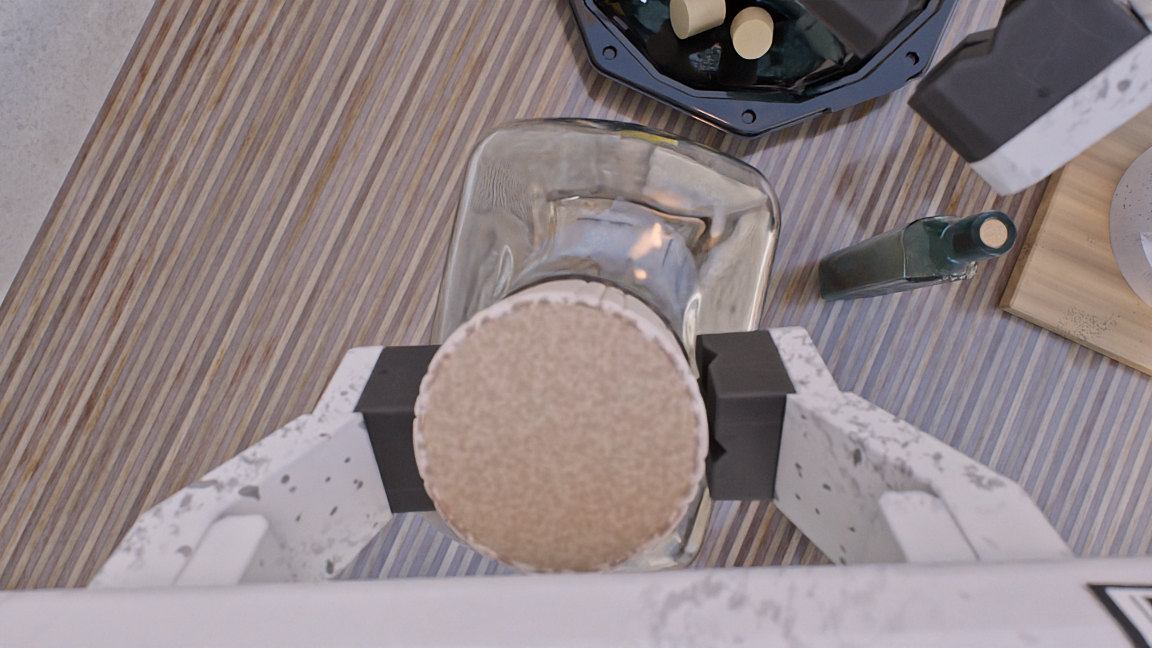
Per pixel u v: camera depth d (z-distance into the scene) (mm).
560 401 71
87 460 418
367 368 88
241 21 437
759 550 423
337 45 437
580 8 413
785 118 411
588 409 71
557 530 73
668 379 70
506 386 71
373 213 431
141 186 429
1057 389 433
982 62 64
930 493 63
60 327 423
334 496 79
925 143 441
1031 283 423
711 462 85
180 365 423
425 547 419
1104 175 428
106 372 422
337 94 435
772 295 433
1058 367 434
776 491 85
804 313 433
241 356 424
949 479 63
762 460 83
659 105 439
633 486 71
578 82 439
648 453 71
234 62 435
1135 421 433
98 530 416
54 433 419
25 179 508
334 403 82
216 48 436
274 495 71
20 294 424
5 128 474
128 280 425
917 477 64
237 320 425
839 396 76
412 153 434
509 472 72
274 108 434
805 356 84
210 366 423
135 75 433
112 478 418
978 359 433
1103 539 428
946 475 63
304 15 438
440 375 72
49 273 425
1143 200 403
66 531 415
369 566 418
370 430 82
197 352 423
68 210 427
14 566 413
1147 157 418
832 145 440
